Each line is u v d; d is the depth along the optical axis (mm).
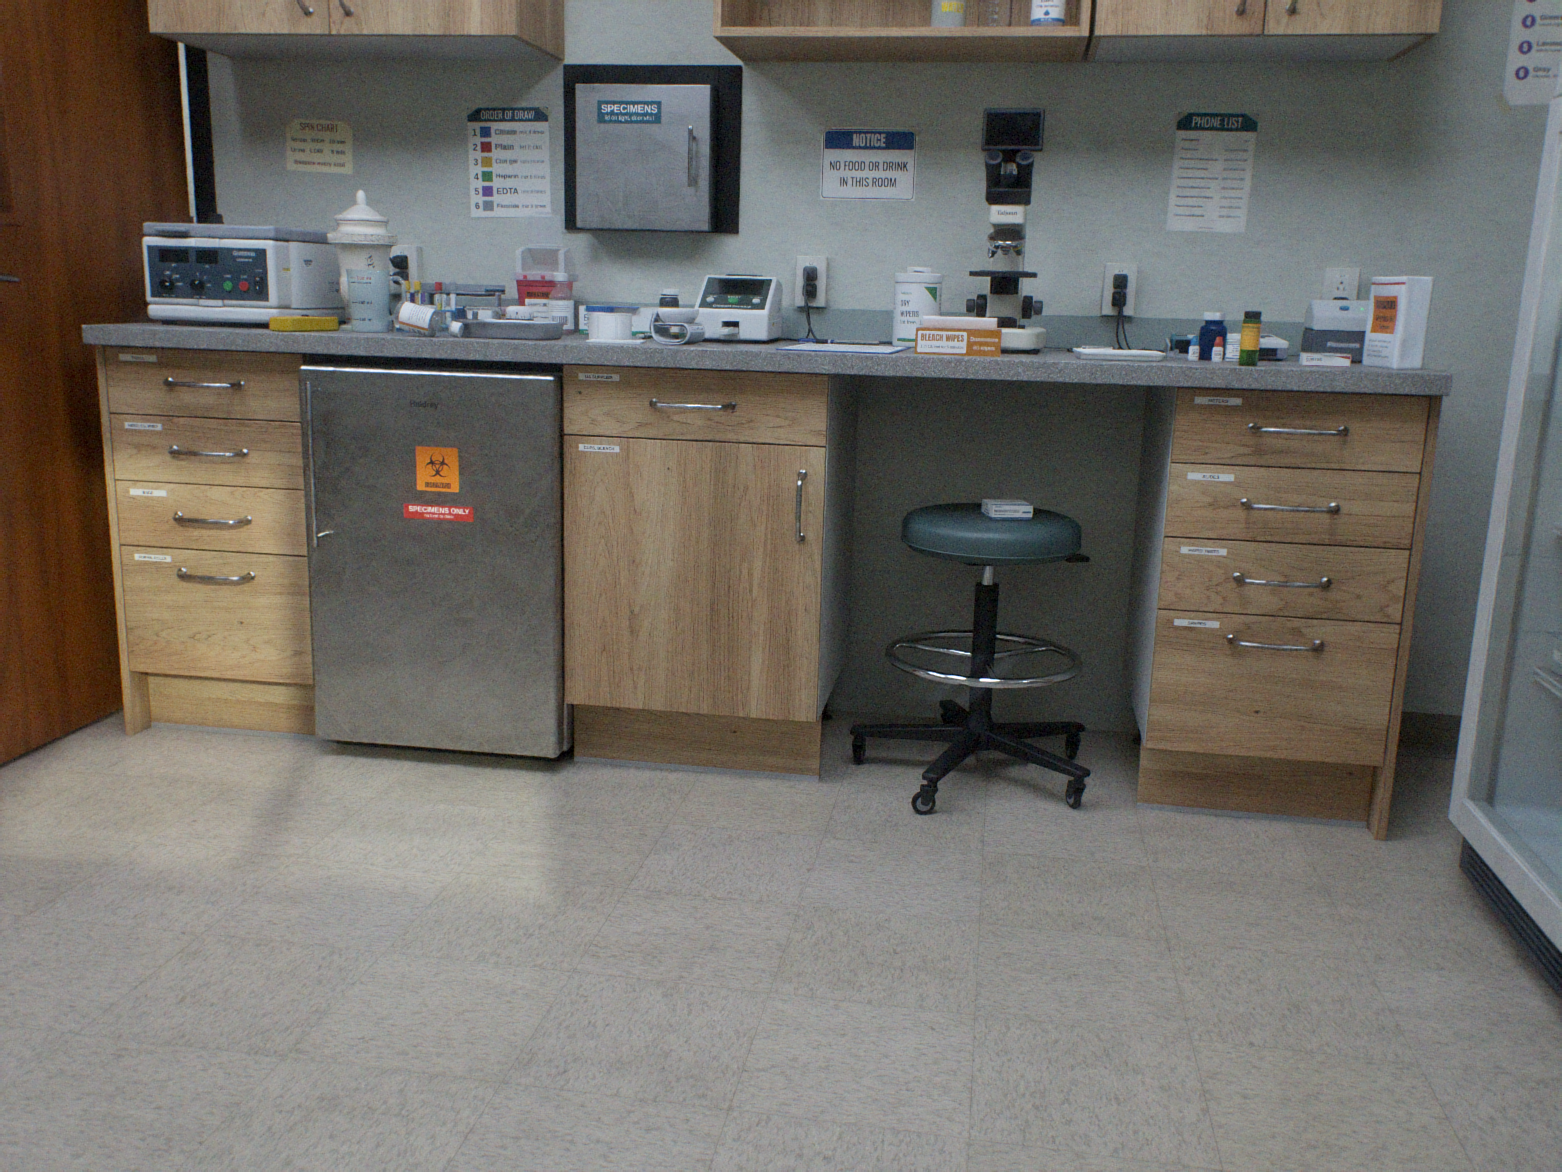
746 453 2765
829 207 3204
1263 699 2701
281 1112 1745
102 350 2943
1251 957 2224
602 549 2856
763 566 2808
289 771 2929
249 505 2963
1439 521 3132
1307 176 3028
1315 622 2655
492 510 2835
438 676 2932
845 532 3176
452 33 2943
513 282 3362
